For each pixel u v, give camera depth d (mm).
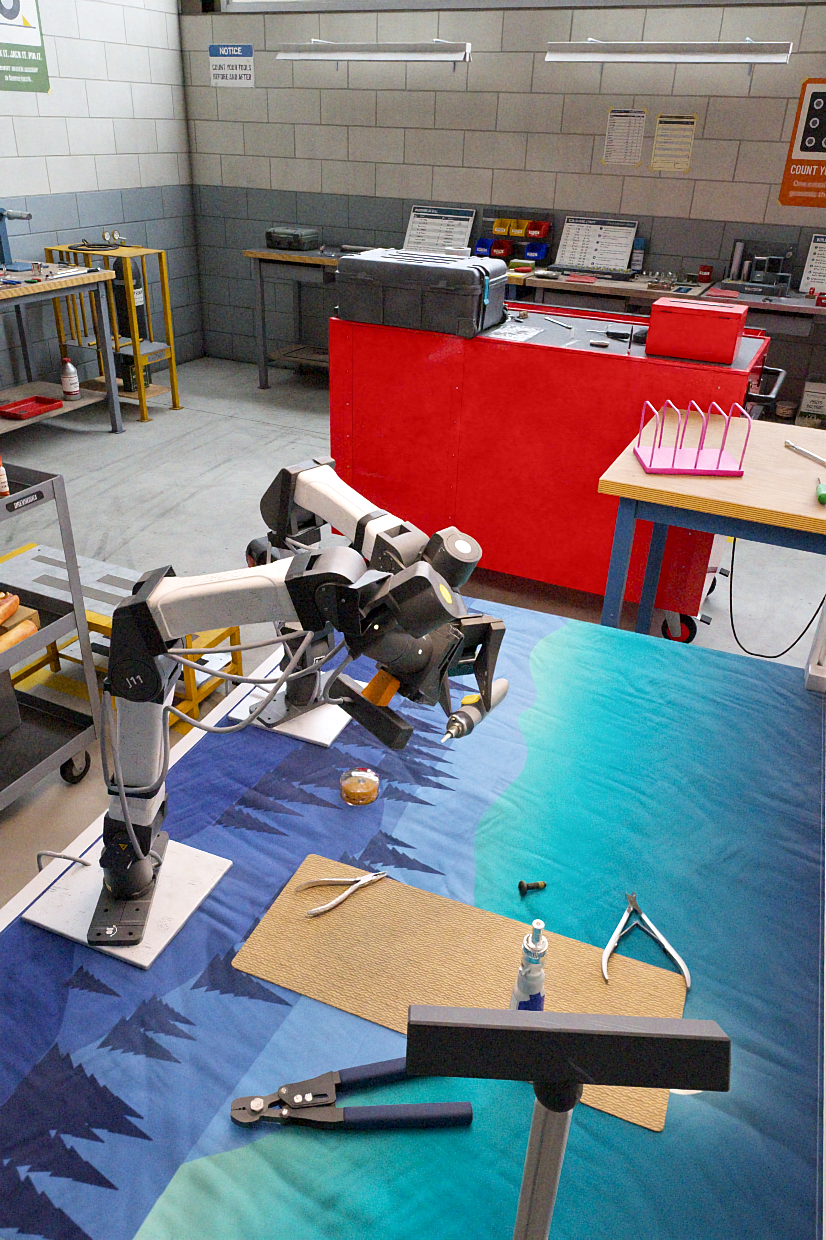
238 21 5829
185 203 6460
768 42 4402
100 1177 910
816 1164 941
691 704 1683
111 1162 923
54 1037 1045
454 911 1225
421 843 1341
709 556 3076
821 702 1702
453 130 5536
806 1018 1096
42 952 1149
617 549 2383
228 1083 1001
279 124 6003
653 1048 472
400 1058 1011
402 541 1296
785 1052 1054
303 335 6606
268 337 6743
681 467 2316
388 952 1162
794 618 3551
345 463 3563
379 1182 913
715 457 2394
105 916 1178
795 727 1628
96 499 4425
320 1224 877
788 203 4932
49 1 5084
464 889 1263
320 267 5683
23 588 2567
